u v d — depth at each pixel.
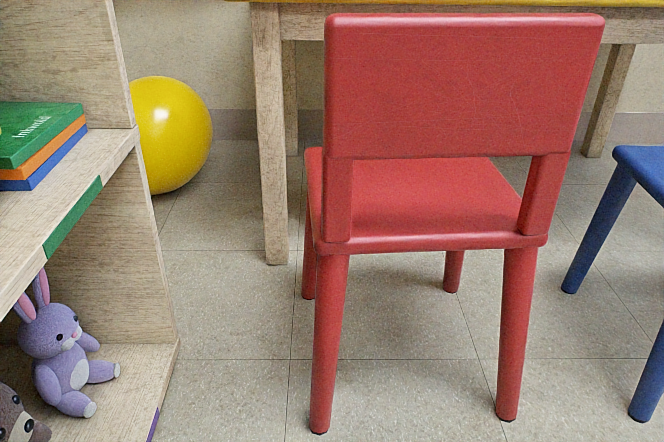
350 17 0.451
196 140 1.190
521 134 0.521
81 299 0.723
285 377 0.798
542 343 0.867
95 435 0.639
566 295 0.974
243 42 1.428
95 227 0.660
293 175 1.381
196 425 0.723
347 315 0.919
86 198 0.469
